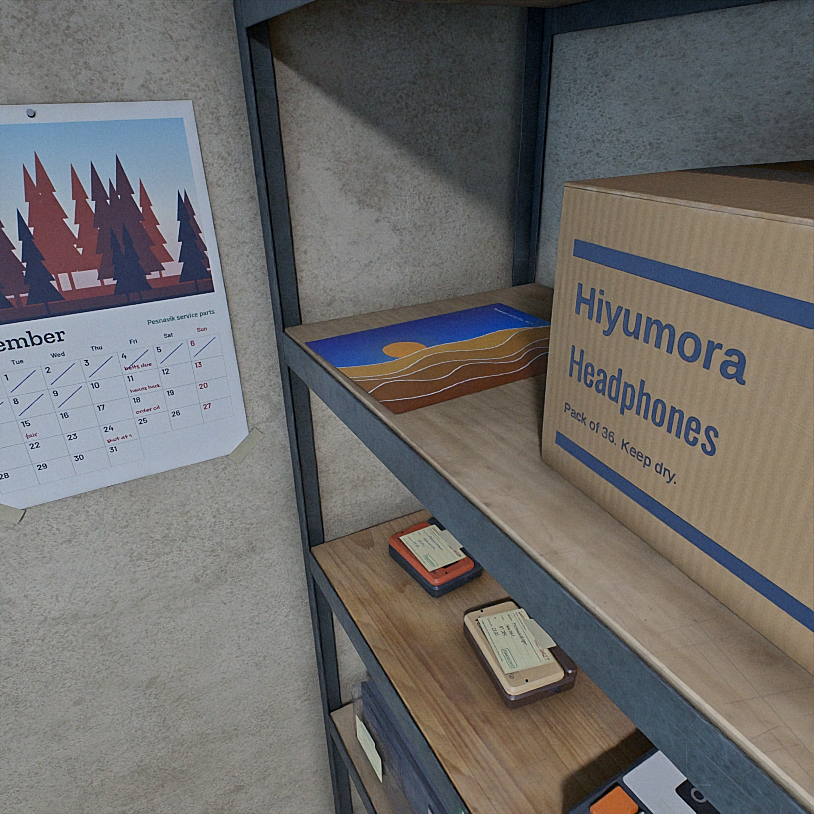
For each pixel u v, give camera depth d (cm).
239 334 77.3
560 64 78.8
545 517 40.7
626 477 38.4
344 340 71.7
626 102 71.3
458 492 44.3
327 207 76.3
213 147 67.8
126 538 80.8
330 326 76.6
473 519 42.9
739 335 29.0
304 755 113.7
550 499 42.6
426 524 91.1
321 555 90.1
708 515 32.9
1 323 64.5
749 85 58.6
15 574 75.8
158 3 60.7
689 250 30.6
